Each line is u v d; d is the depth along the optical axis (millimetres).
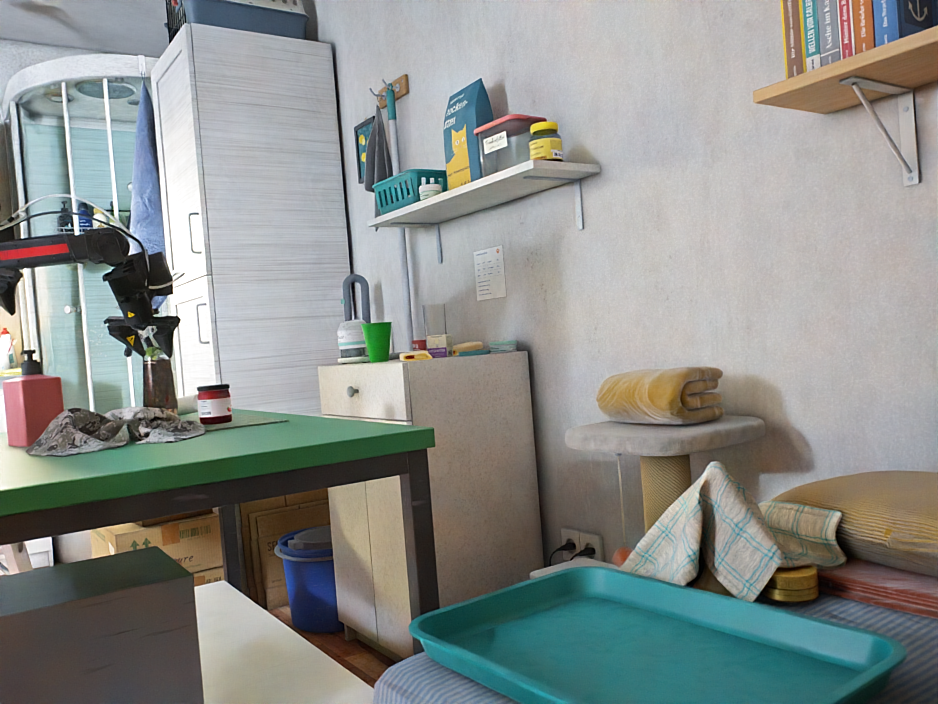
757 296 1539
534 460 2111
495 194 2038
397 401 1932
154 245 3292
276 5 2915
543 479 2126
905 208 1297
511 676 736
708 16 1582
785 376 1502
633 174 1778
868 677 678
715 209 1604
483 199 2097
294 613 2472
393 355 2260
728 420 1477
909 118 1275
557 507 2087
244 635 1772
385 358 2138
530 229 2091
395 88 2560
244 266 2720
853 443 1401
